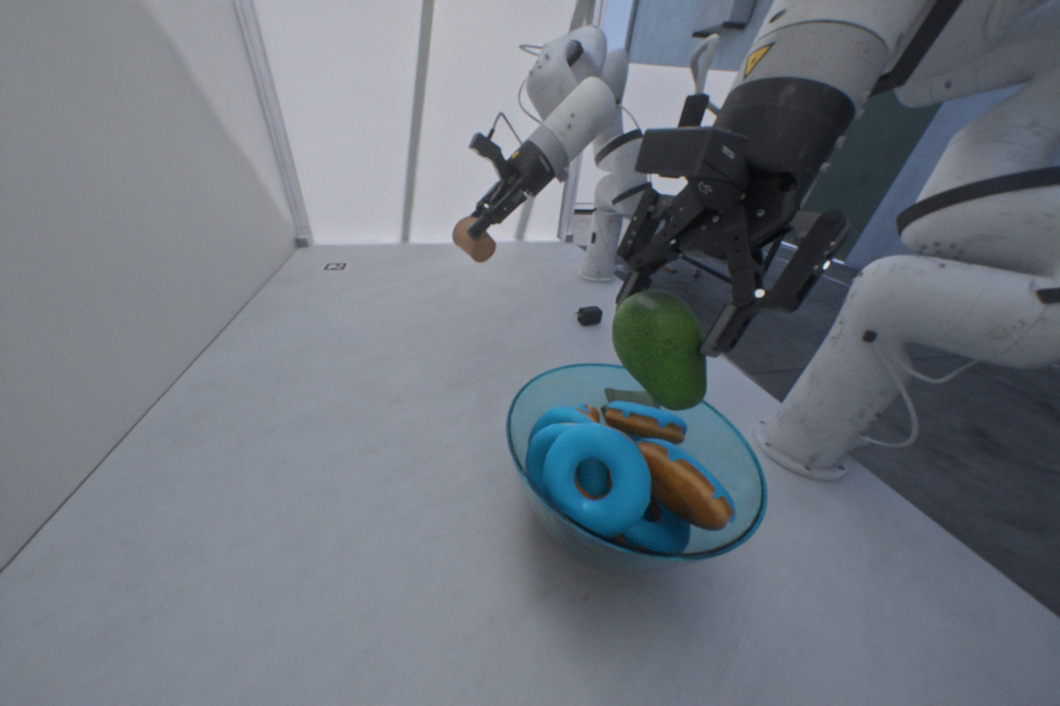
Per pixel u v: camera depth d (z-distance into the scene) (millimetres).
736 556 413
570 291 1061
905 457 1538
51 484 425
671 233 263
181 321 668
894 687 319
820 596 380
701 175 185
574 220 5225
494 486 480
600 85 501
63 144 470
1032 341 338
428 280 1092
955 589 391
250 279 941
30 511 401
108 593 357
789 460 525
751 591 382
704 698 308
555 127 516
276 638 332
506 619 352
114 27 566
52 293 442
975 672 330
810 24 193
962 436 1663
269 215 1088
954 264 376
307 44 1071
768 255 2414
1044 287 337
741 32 4948
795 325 2580
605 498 300
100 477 469
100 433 491
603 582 384
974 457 1554
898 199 3411
